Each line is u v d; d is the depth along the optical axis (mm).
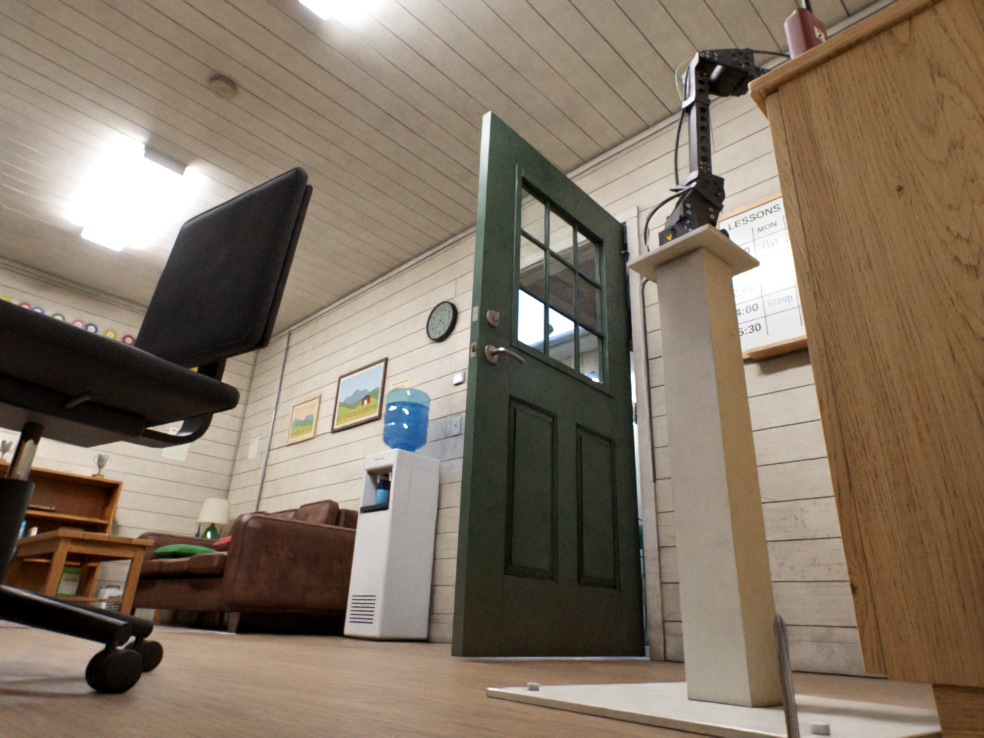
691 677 911
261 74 3143
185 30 2924
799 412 2352
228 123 3468
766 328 2533
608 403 2723
